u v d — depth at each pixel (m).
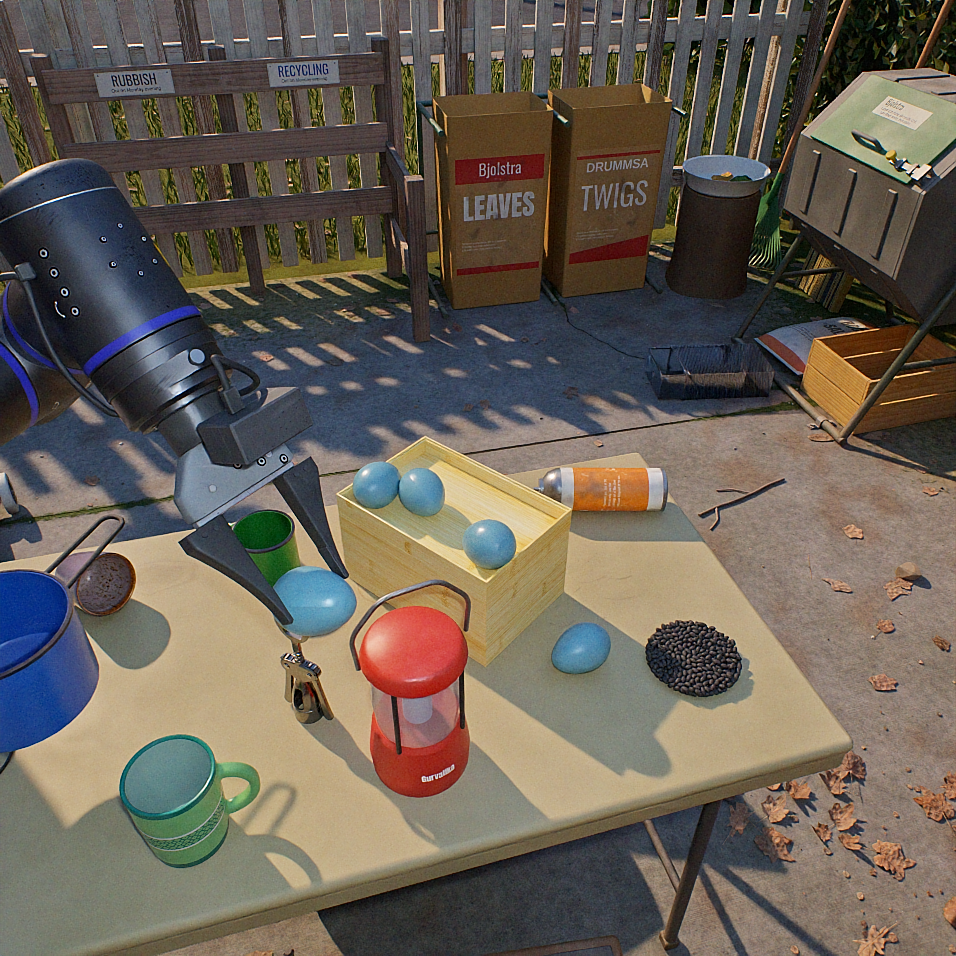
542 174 3.143
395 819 0.878
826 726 0.968
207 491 0.642
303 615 0.673
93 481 2.509
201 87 3.016
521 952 1.024
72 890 0.820
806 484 2.490
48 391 0.678
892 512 2.385
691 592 1.140
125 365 0.610
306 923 1.487
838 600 2.111
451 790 0.904
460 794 0.900
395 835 0.864
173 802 0.878
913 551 2.255
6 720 0.786
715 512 2.388
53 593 0.872
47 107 2.954
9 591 0.876
